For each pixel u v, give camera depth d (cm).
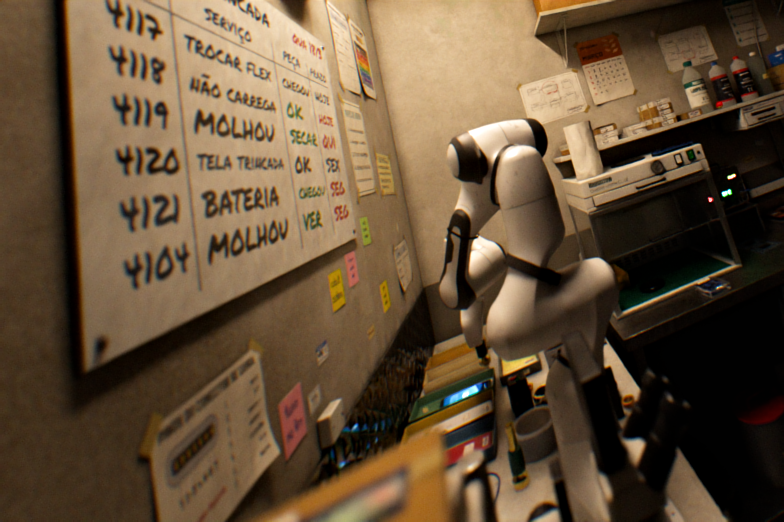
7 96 37.6
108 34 49.1
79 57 44.8
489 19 213.3
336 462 75.1
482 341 110.6
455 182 191.0
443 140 194.4
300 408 70.1
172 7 61.4
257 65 82.0
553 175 200.7
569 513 43.4
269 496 58.2
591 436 45.5
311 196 91.8
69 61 43.5
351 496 21.4
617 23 227.5
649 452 44.6
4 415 32.2
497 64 208.4
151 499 41.8
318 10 128.4
